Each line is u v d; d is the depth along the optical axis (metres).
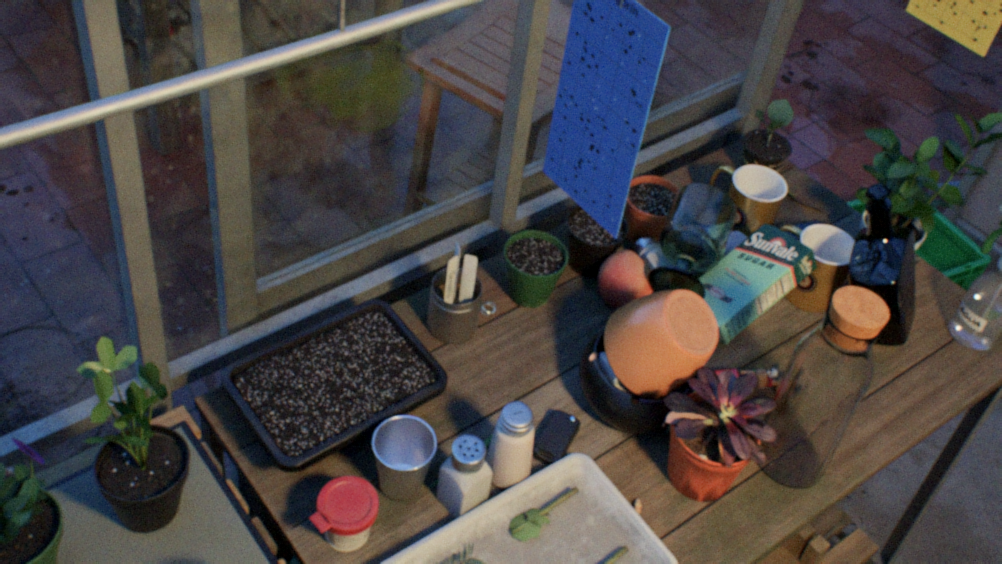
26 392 2.345
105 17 1.037
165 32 2.691
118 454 1.125
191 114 3.039
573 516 1.318
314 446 1.284
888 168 1.574
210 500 1.179
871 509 2.385
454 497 1.278
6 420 2.292
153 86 0.614
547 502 1.327
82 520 1.148
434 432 1.381
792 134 3.296
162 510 1.117
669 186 1.661
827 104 3.424
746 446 1.270
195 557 1.132
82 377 2.386
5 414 2.303
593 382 1.387
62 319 2.490
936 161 3.277
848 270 1.561
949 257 2.903
